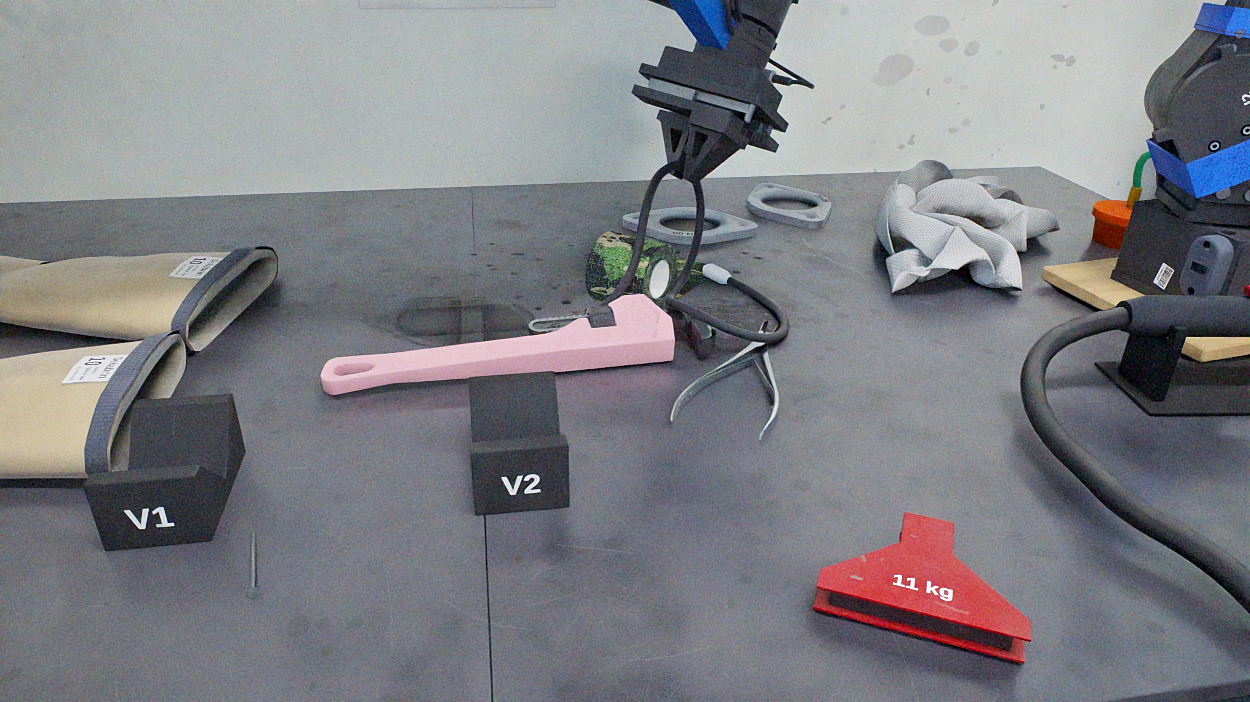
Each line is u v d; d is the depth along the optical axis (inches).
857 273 29.93
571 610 15.58
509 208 35.56
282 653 14.60
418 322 25.87
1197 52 23.88
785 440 20.60
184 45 36.20
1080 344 25.35
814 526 17.78
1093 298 27.33
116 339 24.68
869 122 42.97
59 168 37.54
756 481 19.13
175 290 24.54
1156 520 16.69
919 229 29.44
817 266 30.44
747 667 14.49
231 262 25.92
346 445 20.13
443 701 13.78
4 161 37.04
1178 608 15.87
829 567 15.77
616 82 39.95
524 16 37.97
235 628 15.08
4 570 16.27
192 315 23.64
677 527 17.69
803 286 28.84
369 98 38.42
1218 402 22.27
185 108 37.31
